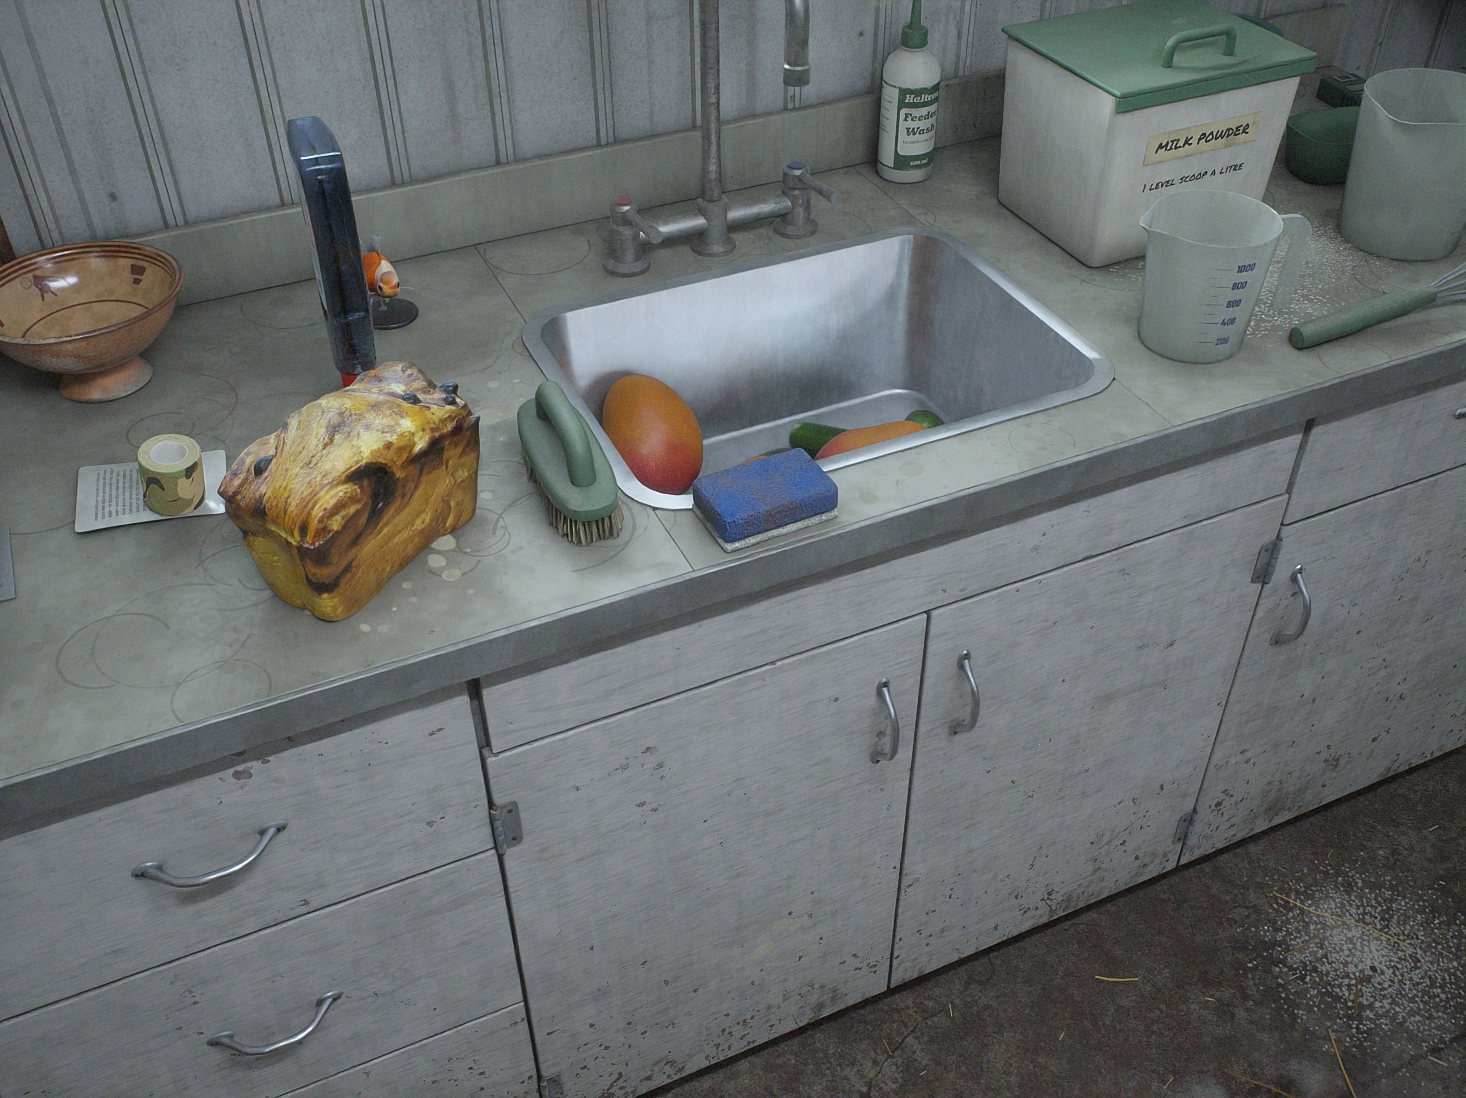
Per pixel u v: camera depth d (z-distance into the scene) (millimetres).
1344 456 1510
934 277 1637
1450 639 1865
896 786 1514
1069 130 1510
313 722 1079
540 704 1213
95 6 1327
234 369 1411
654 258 1585
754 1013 1666
